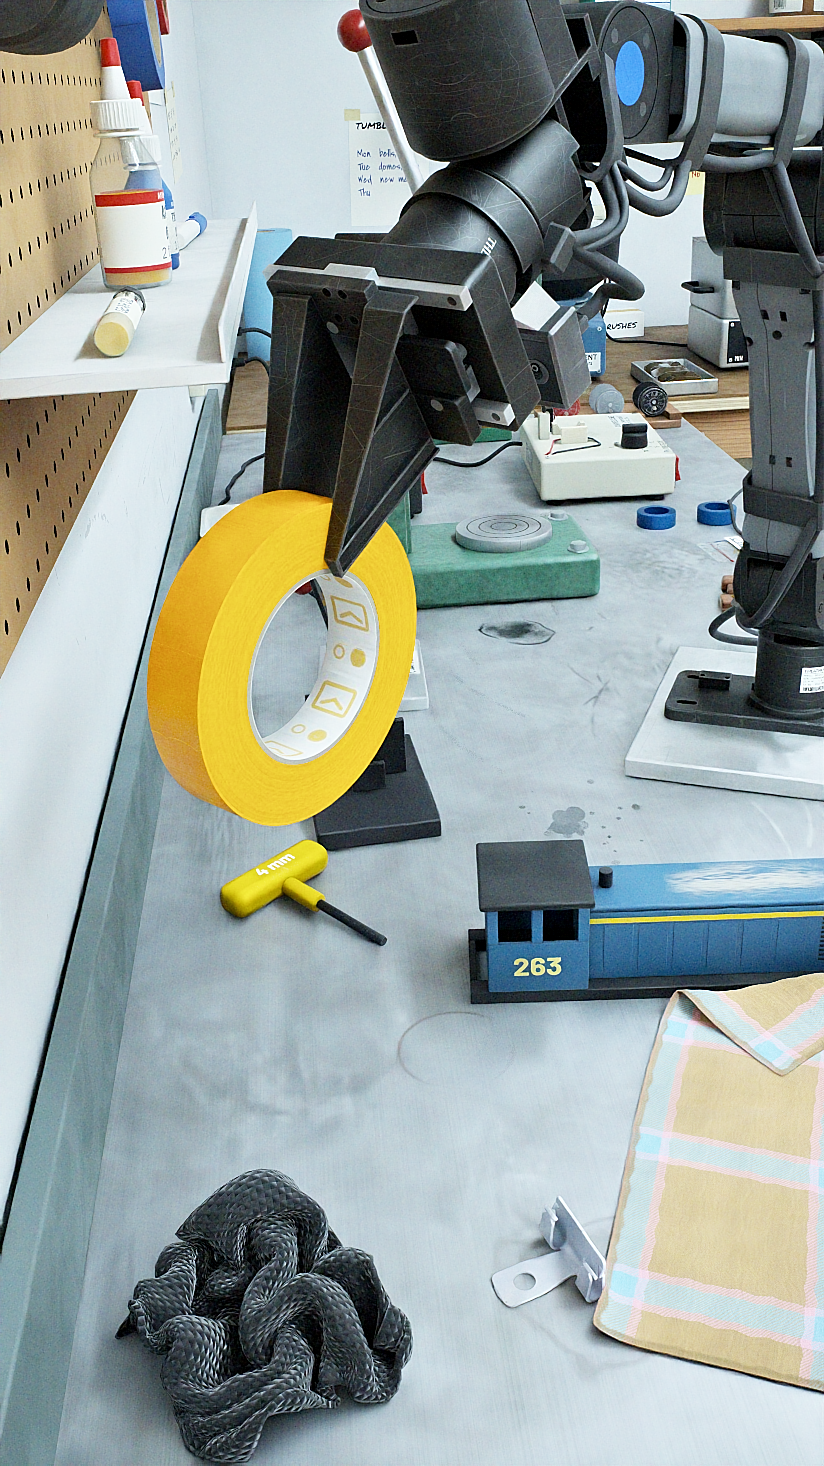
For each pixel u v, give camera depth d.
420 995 0.737
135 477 1.103
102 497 0.923
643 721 0.999
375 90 1.170
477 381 0.512
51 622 0.716
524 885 0.711
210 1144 0.639
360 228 2.502
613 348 2.433
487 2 0.468
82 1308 0.554
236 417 2.060
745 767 0.924
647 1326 0.531
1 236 0.565
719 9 2.385
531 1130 0.638
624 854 0.859
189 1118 0.656
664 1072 0.667
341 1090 0.670
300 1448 0.491
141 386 0.499
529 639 1.193
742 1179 0.600
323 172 2.452
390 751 0.937
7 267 0.573
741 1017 0.694
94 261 0.824
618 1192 0.599
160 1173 0.623
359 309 0.491
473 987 0.728
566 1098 0.657
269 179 2.448
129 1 0.883
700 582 1.304
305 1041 0.706
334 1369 0.502
